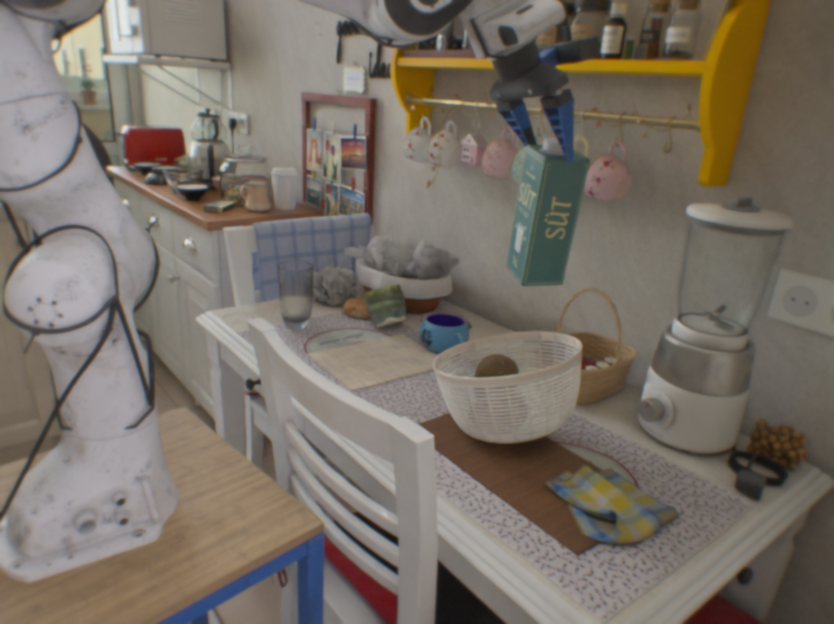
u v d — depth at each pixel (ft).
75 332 2.050
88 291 2.027
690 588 2.431
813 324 3.226
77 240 2.158
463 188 5.177
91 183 2.225
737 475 2.979
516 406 3.160
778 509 2.930
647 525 2.653
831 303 3.143
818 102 3.055
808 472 3.206
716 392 3.139
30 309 1.972
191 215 6.518
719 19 3.049
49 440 6.962
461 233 5.298
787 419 3.445
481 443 3.248
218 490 2.911
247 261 5.212
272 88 7.513
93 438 2.430
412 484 2.355
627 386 4.040
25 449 6.831
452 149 4.733
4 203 2.257
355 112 6.219
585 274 4.354
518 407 2.922
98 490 2.449
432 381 3.928
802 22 3.046
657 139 3.752
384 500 3.199
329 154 6.583
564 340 3.381
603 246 4.194
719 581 2.512
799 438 3.245
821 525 3.405
